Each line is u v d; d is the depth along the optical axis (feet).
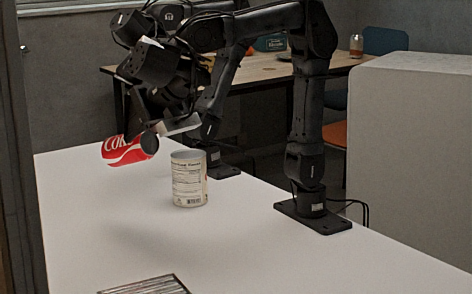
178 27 4.039
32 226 1.889
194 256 4.247
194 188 4.981
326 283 3.870
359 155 8.537
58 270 4.118
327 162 13.854
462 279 3.870
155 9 5.164
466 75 7.554
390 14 14.075
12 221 1.854
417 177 8.177
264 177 13.107
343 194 12.121
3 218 1.839
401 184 8.316
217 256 4.238
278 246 4.350
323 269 4.033
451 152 7.867
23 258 1.918
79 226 4.747
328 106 12.411
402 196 8.348
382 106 8.202
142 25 4.991
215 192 5.308
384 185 8.447
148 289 3.851
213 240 4.465
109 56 11.934
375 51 13.202
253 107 13.909
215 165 5.770
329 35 4.335
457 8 12.679
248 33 4.099
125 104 4.228
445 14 12.929
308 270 4.027
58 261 4.234
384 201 8.501
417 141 8.064
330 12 14.502
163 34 5.159
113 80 11.207
